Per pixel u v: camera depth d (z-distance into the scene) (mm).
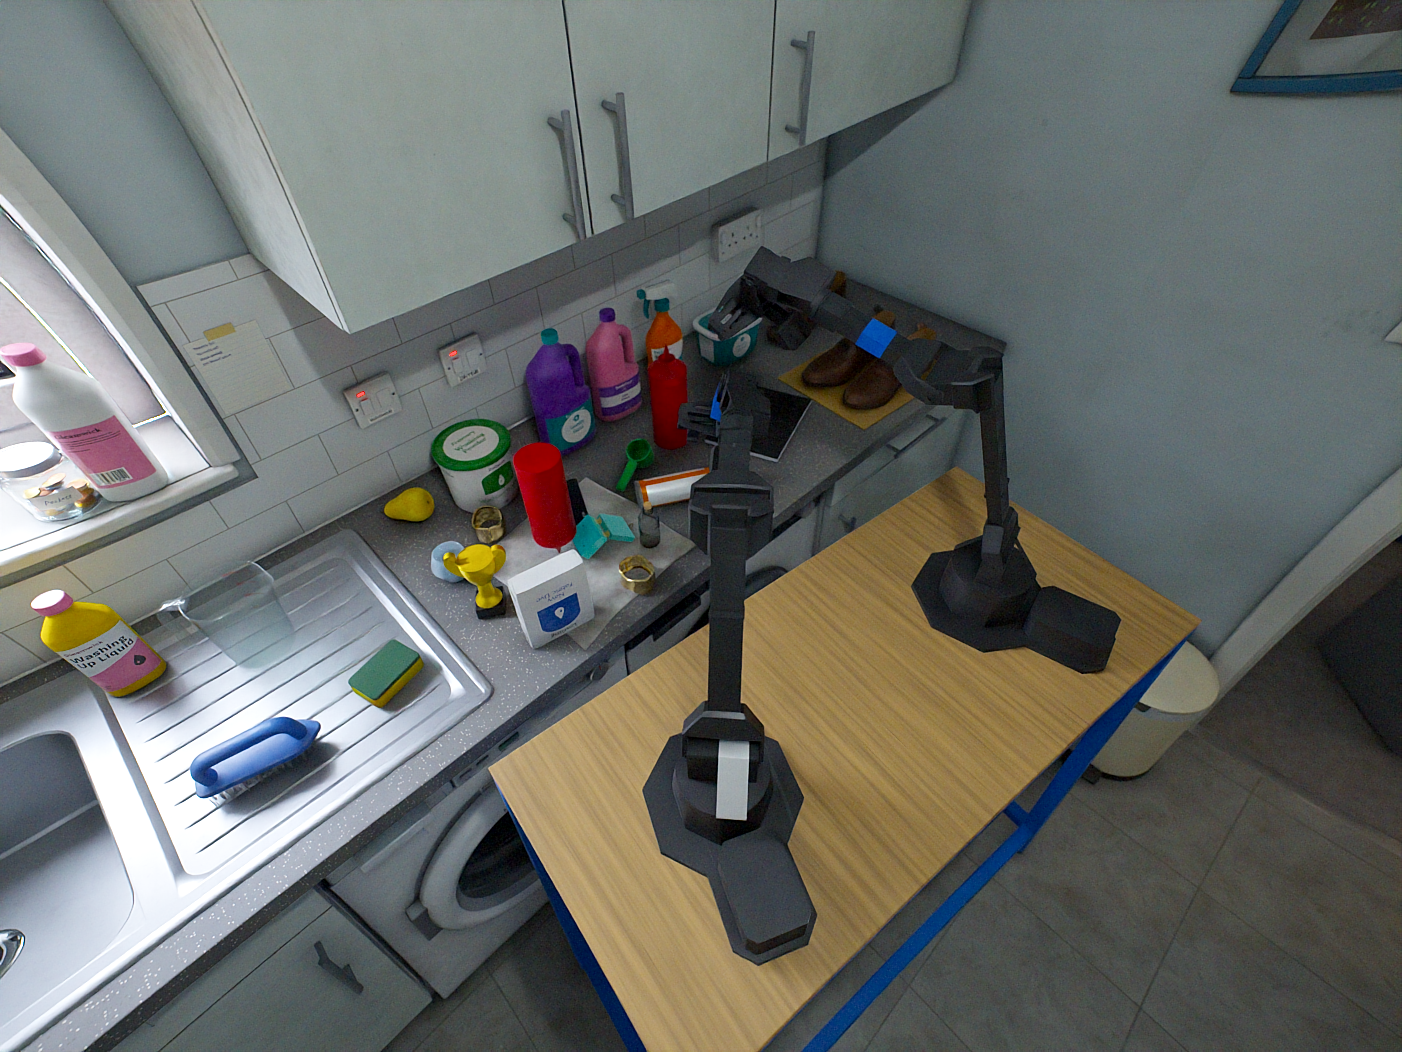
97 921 1154
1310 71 1262
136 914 980
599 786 1026
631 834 980
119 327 1069
